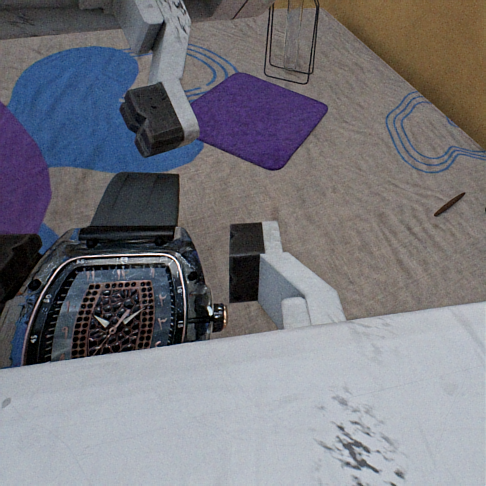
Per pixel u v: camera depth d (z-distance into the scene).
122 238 0.091
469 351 0.063
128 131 0.561
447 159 0.650
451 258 0.486
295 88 0.740
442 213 0.547
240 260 0.092
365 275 0.444
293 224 0.483
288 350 0.059
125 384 0.051
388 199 0.549
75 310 0.083
